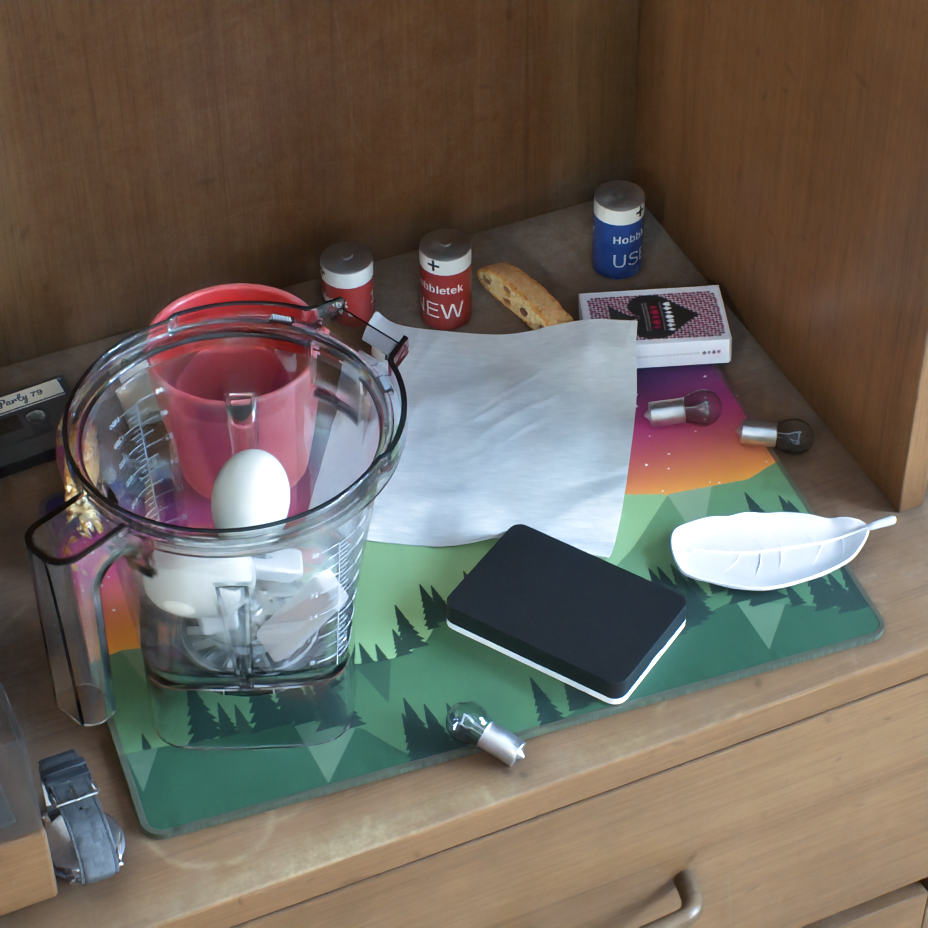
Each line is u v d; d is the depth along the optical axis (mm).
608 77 1608
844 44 1342
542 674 1350
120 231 1519
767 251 1509
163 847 1269
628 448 1482
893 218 1348
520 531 1407
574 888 1375
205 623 1298
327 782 1295
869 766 1425
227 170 1524
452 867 1311
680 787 1355
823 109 1387
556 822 1326
